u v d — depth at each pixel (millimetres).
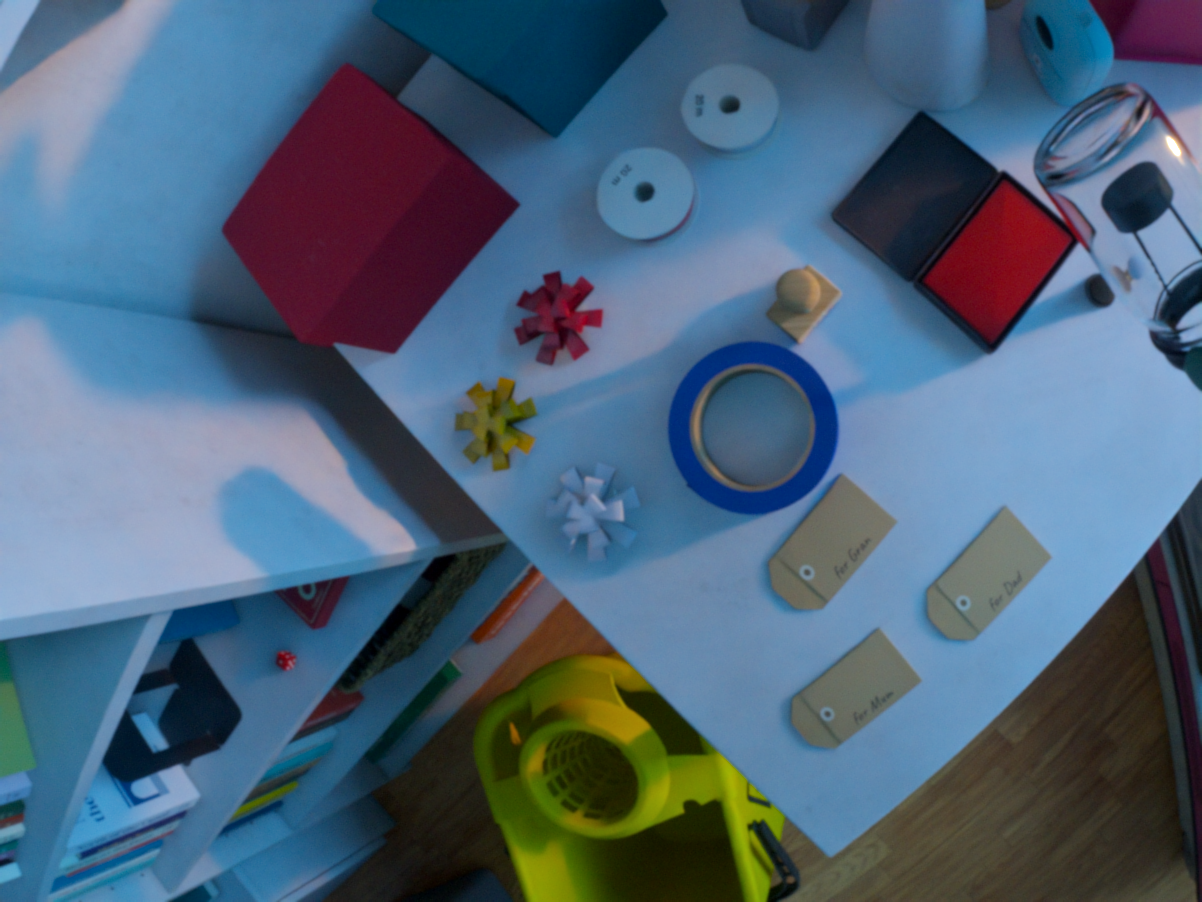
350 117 494
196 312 651
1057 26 343
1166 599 823
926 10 351
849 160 481
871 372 480
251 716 757
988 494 452
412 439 788
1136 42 364
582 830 865
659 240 530
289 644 730
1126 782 990
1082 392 426
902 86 441
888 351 476
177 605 390
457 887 1350
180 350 581
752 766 510
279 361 706
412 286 556
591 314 538
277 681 739
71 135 411
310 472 590
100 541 360
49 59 350
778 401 503
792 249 498
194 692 792
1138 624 998
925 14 355
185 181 532
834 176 485
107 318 527
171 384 533
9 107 350
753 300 508
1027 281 426
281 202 517
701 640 524
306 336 505
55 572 317
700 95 493
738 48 506
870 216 474
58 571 319
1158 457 404
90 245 496
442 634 1012
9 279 447
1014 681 443
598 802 912
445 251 550
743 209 509
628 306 541
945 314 455
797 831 1213
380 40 572
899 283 471
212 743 774
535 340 567
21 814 488
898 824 1147
